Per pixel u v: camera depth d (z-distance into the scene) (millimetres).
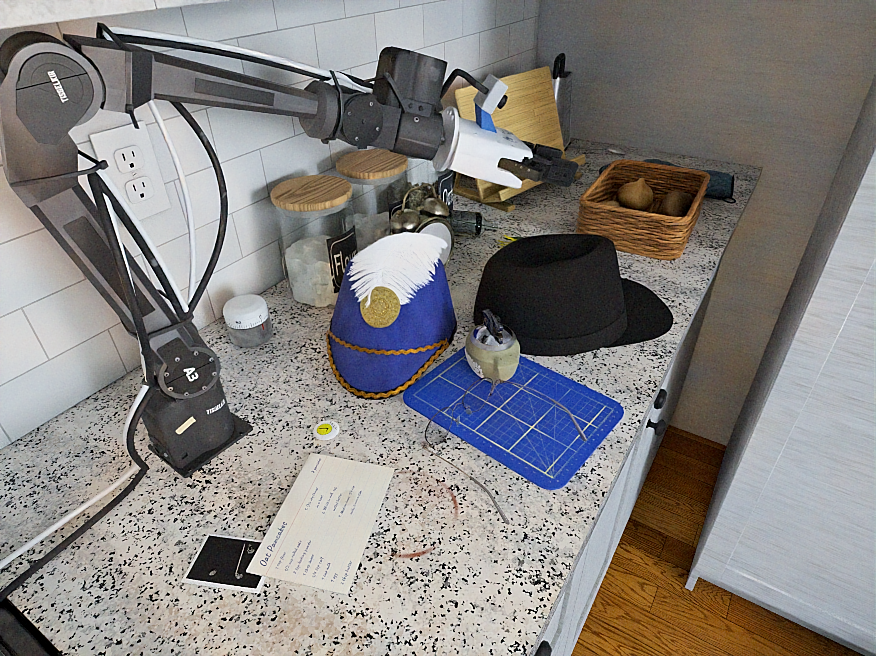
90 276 503
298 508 590
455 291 944
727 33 1305
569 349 789
